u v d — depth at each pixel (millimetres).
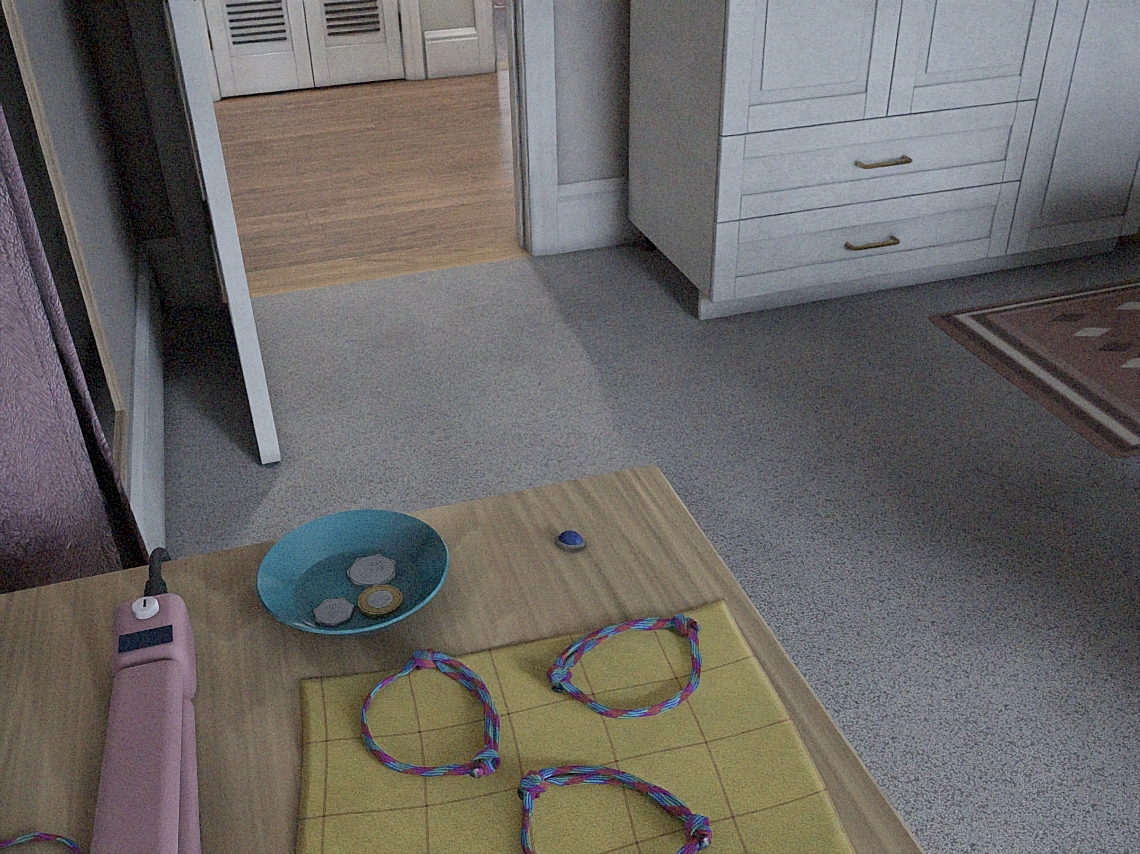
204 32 4470
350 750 486
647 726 495
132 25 2537
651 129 2885
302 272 3101
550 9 2814
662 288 2971
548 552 604
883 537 2042
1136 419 2358
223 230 1998
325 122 4326
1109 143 2833
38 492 673
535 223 3119
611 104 3021
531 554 603
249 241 3313
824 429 2360
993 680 1730
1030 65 2633
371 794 467
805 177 2611
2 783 476
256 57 4597
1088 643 1794
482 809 458
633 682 519
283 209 3532
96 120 2414
